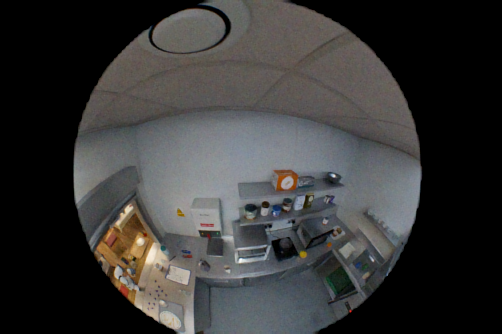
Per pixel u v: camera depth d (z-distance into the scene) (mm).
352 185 1388
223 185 1138
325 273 1070
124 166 642
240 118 927
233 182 1141
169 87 269
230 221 1334
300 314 494
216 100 571
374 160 900
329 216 1676
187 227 1298
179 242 1199
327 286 789
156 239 1019
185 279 700
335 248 1032
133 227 1809
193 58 146
